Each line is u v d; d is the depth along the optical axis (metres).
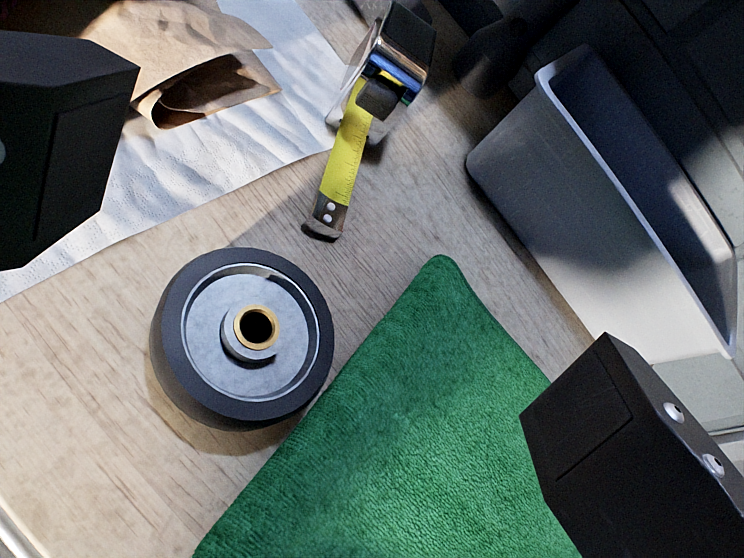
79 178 0.059
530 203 0.323
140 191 0.200
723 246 0.378
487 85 0.386
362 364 0.205
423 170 0.319
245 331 0.201
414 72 0.250
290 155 0.252
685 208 0.383
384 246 0.270
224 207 0.222
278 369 0.184
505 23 0.354
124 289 0.182
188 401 0.158
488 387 0.252
